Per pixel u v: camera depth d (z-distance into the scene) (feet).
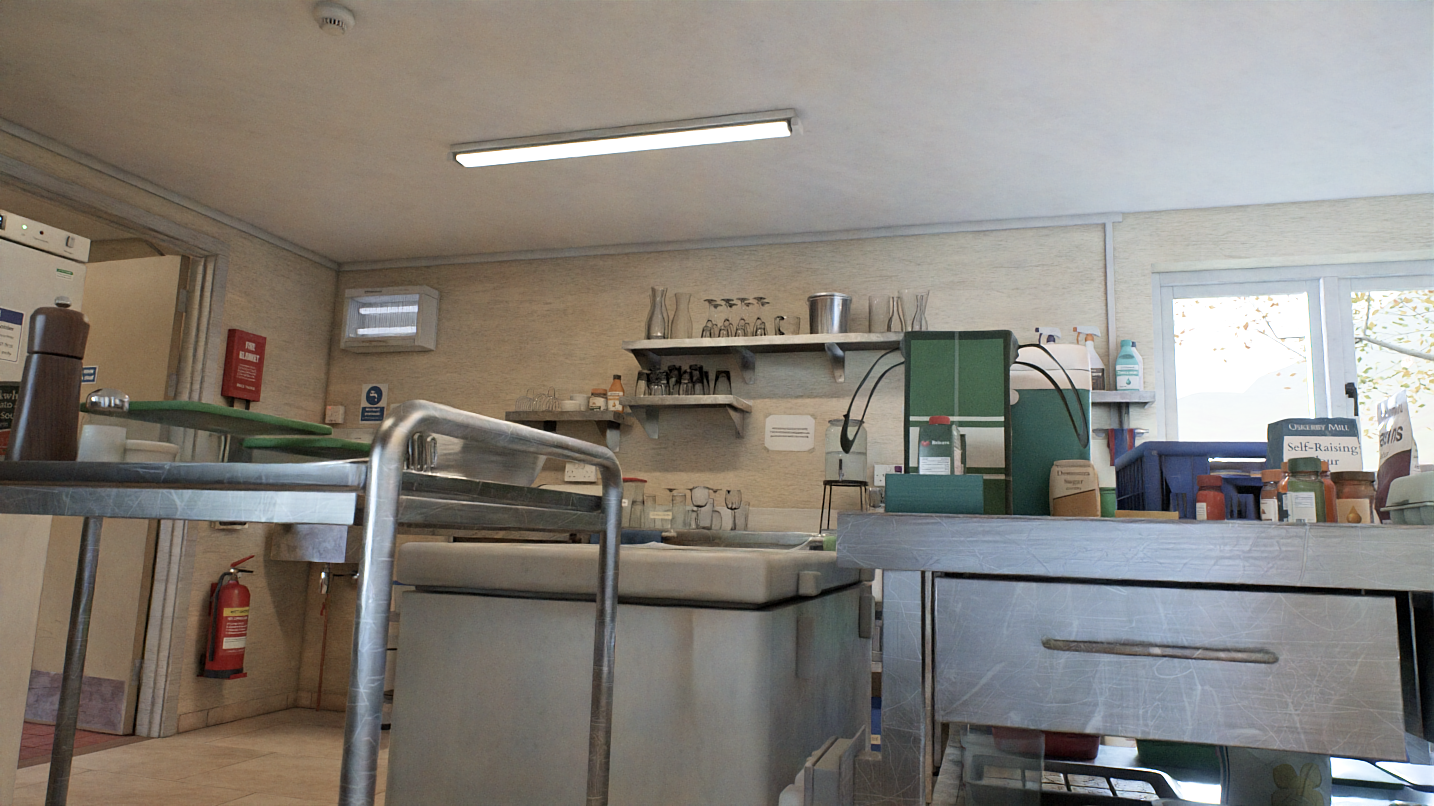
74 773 10.455
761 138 10.300
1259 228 11.683
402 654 4.177
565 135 10.298
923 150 10.471
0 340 8.310
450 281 15.084
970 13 7.755
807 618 4.244
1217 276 12.134
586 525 3.440
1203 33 7.937
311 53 8.773
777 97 9.336
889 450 12.605
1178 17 7.713
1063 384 5.594
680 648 3.803
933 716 11.922
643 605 3.881
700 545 11.105
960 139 10.157
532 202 12.532
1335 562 2.588
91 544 4.377
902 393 12.672
